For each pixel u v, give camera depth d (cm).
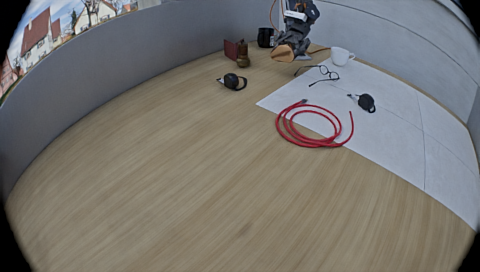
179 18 73.5
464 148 38.3
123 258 23.6
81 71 49.8
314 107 56.7
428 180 32.5
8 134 21.3
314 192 35.0
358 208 31.2
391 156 40.4
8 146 21.6
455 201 23.8
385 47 112.3
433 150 40.4
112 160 41.1
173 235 28.6
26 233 14.7
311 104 56.7
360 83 72.0
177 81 72.4
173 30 74.6
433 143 42.8
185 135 48.0
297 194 34.9
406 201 30.0
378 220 28.4
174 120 52.9
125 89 70.0
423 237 21.8
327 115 53.6
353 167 38.9
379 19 102.2
